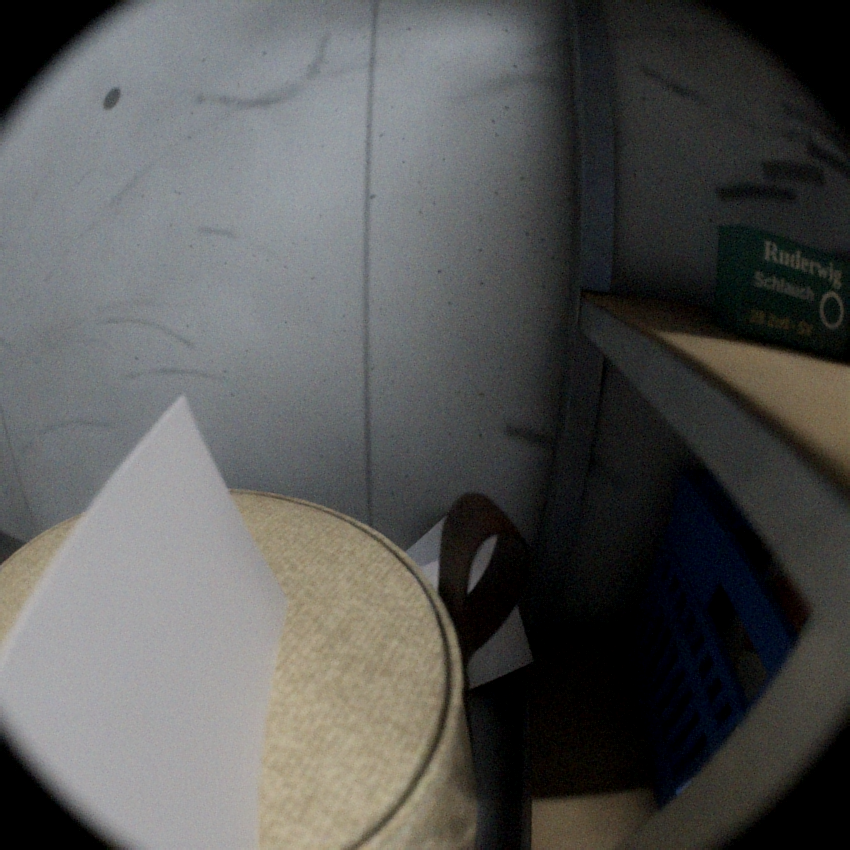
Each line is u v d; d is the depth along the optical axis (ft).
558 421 1.391
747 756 0.236
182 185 1.278
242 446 1.598
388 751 0.567
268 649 0.677
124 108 1.165
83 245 1.380
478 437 1.485
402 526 1.636
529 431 1.458
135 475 0.478
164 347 1.496
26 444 1.782
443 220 1.259
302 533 1.055
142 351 1.512
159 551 0.485
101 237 1.364
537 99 1.086
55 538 0.922
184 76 1.120
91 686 0.290
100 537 0.385
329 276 1.354
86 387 1.602
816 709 0.178
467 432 1.483
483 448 1.496
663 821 0.318
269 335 1.441
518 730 1.714
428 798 0.572
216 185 1.273
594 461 1.468
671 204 1.145
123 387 1.577
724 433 0.423
